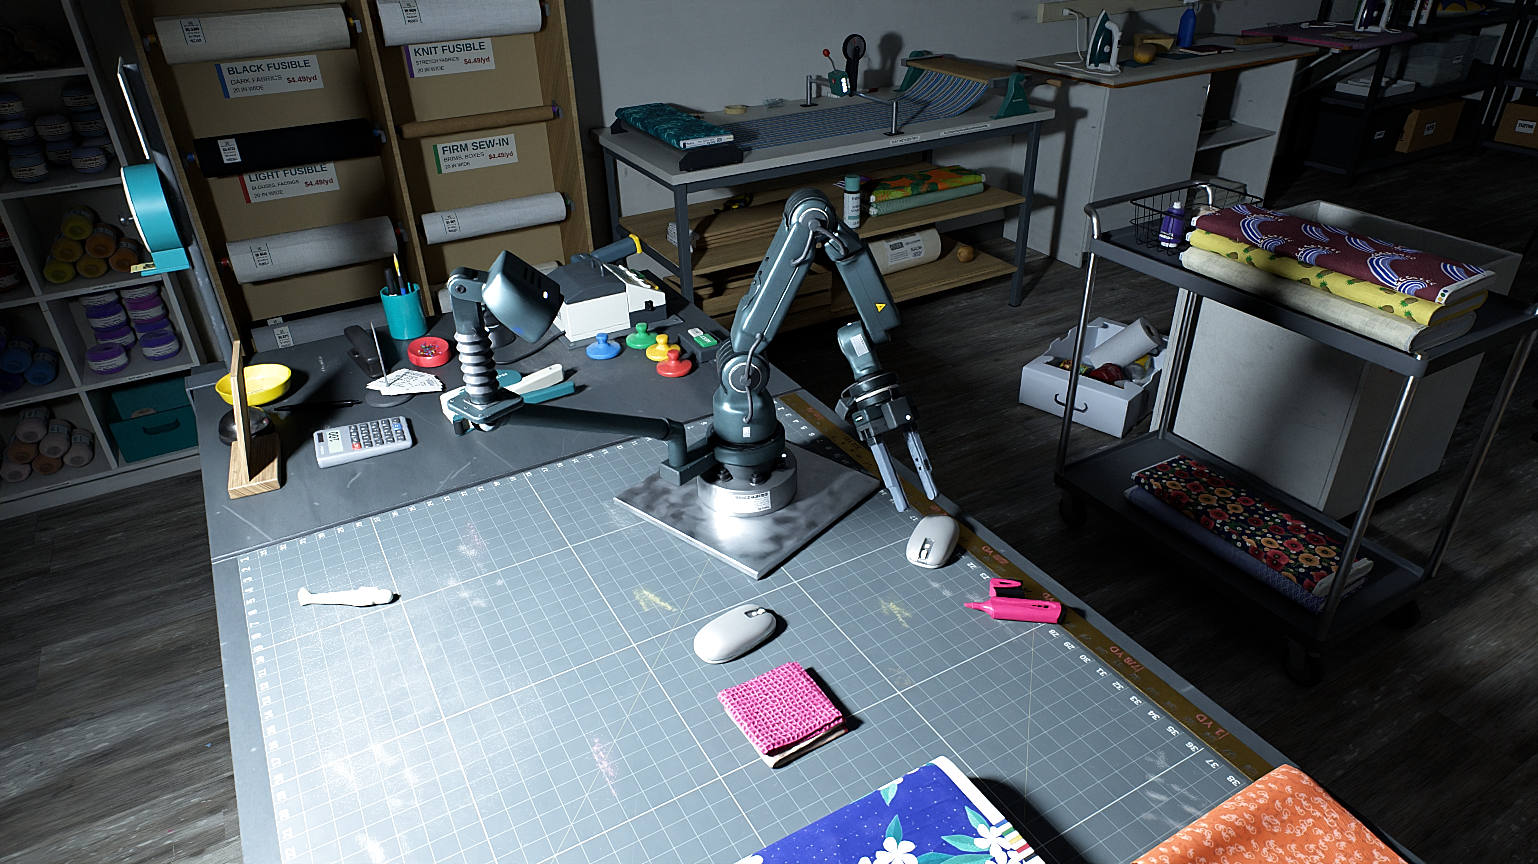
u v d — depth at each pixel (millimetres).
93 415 2990
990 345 3966
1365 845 899
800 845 861
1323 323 1981
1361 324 1946
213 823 2036
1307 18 5574
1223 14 5213
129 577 2761
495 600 1238
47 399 3188
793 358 3899
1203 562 2483
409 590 1259
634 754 1018
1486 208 5346
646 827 940
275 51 2892
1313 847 899
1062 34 4713
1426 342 1901
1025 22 4568
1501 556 2715
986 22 4455
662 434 1258
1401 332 1884
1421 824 1974
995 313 4245
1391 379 2526
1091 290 2527
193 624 2581
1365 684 2309
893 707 1068
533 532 1364
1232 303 2152
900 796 903
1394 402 2595
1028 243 4950
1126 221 4691
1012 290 4275
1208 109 5333
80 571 2790
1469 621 2490
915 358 3876
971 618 1190
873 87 4301
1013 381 3688
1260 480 2817
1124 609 2556
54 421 3105
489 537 1356
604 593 1246
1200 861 877
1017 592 1205
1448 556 2720
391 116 3043
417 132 3205
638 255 4079
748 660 1135
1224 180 5252
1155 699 1069
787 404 1672
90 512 3050
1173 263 2351
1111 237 2508
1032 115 3814
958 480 3106
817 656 1139
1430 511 2907
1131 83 4232
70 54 2805
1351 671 2346
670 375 1762
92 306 3042
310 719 1070
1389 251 2005
